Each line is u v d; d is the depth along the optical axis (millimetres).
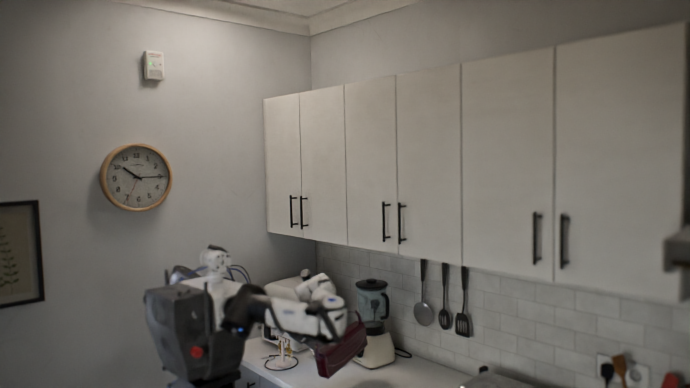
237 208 2573
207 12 2409
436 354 2291
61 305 2053
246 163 2598
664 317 1591
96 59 2107
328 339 1530
